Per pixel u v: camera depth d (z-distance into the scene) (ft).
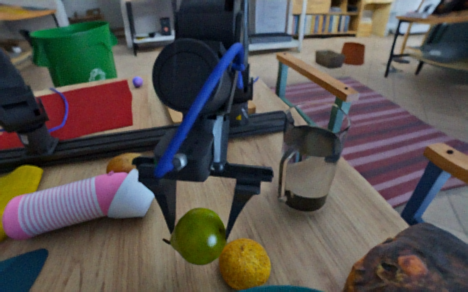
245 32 1.577
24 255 1.203
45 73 11.320
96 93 2.897
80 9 17.278
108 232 1.340
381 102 8.074
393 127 6.785
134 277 1.132
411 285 0.795
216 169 0.900
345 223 1.373
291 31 14.600
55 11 11.647
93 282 1.098
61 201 1.236
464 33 9.193
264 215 1.431
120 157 1.563
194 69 0.688
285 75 3.138
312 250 1.245
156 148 0.693
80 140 1.914
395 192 4.776
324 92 8.727
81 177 1.707
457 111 7.592
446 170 1.356
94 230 1.347
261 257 1.104
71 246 1.252
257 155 1.889
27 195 1.250
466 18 7.112
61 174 1.729
